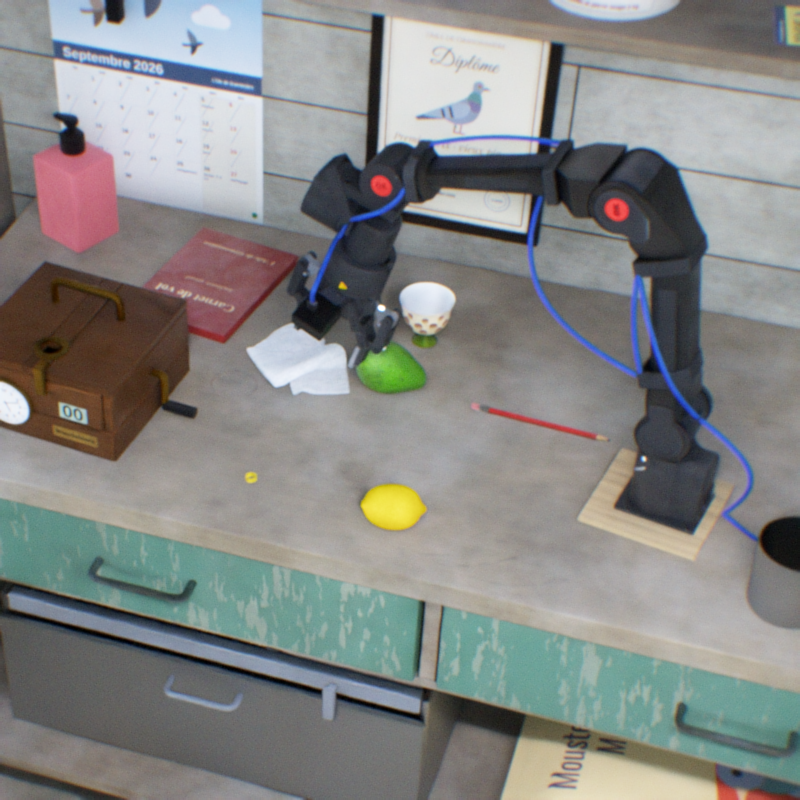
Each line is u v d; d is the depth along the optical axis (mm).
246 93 2340
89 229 2397
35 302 2132
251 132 2377
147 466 2077
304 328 2003
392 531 1995
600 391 2191
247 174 2423
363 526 2001
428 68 2219
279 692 2353
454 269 2390
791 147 2139
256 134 2376
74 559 2122
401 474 2070
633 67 2138
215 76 2339
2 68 2447
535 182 1819
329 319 1993
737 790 2366
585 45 1898
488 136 1874
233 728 2437
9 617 2446
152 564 2081
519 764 2497
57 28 2373
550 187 1804
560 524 2007
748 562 1962
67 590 2165
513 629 1951
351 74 2270
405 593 1959
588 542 1984
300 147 2368
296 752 2425
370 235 1959
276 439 2116
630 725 1989
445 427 2136
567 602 1912
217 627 2117
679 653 1880
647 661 1915
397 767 2373
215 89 2352
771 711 1902
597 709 1990
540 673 1983
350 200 1964
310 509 2022
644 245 1779
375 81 2250
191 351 2247
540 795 2413
